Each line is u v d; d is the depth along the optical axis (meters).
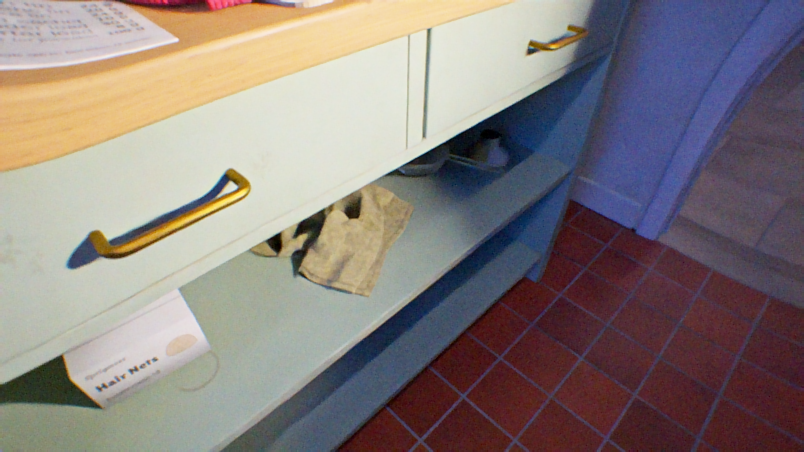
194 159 0.332
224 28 0.300
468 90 0.545
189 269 0.384
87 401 0.597
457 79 0.517
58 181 0.271
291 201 0.426
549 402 1.037
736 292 1.284
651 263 1.373
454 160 0.945
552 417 1.010
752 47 1.030
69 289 0.311
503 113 1.091
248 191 0.342
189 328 0.609
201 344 0.641
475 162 1.021
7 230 0.268
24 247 0.278
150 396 0.604
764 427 0.997
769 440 0.979
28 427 0.576
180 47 0.274
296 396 0.922
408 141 0.515
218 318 0.704
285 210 0.427
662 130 1.265
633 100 1.284
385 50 0.414
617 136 1.378
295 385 0.623
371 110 0.441
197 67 0.280
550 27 0.610
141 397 0.602
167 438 0.561
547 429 0.989
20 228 0.271
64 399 0.600
